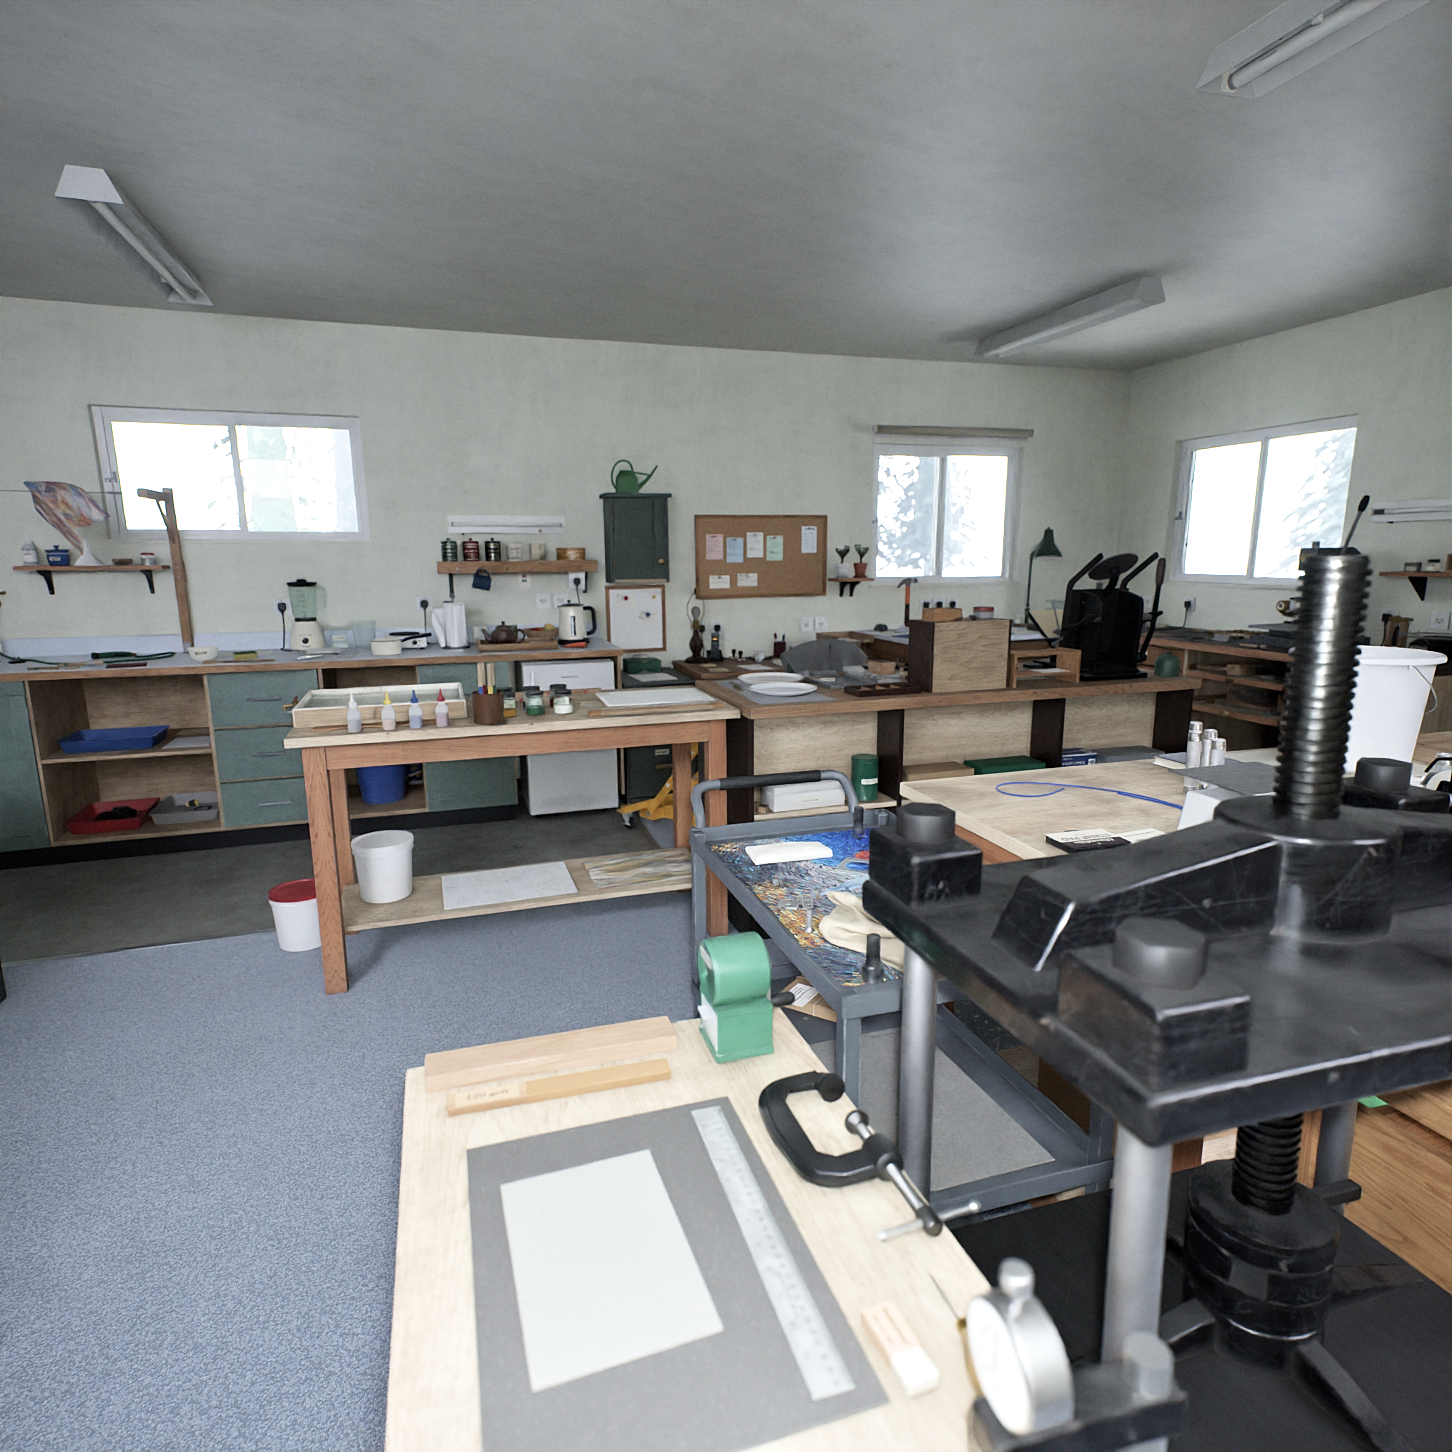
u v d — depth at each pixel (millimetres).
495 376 4953
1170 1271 991
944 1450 558
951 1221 1764
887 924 874
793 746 3376
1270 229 3439
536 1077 942
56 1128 2307
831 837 1892
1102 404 6144
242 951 3284
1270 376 5182
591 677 4722
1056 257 3708
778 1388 594
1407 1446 796
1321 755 789
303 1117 2326
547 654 4615
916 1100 921
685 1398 588
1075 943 726
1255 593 5356
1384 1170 1191
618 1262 694
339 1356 1648
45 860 4205
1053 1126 1485
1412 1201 1161
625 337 5009
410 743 2891
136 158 2752
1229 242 3574
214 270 3826
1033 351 5490
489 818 4789
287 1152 2194
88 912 3660
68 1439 1516
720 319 4629
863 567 5706
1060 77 2297
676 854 3651
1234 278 4059
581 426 5137
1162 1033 554
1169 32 2113
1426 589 4460
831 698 3258
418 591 5034
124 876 4055
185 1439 1508
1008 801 1937
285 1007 2880
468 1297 671
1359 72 2320
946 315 4602
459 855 4276
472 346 4891
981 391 5854
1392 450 4572
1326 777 791
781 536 5604
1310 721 788
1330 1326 926
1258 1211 881
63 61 2224
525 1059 943
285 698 4317
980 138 2623
